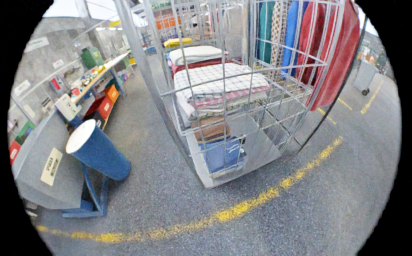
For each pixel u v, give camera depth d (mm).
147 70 212
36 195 335
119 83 2436
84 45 3564
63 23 1824
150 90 244
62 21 1728
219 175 911
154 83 240
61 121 739
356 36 266
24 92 928
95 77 1545
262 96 444
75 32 2732
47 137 539
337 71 484
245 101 430
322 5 268
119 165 1083
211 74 498
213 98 391
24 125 917
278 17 547
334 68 475
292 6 404
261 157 1007
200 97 387
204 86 412
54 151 591
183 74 501
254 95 446
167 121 320
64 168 657
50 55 1683
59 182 549
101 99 1894
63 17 1719
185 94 371
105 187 1072
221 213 879
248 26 772
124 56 2892
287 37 585
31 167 316
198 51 582
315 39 430
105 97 1829
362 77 1501
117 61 2294
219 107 427
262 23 705
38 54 1166
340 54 400
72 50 2783
